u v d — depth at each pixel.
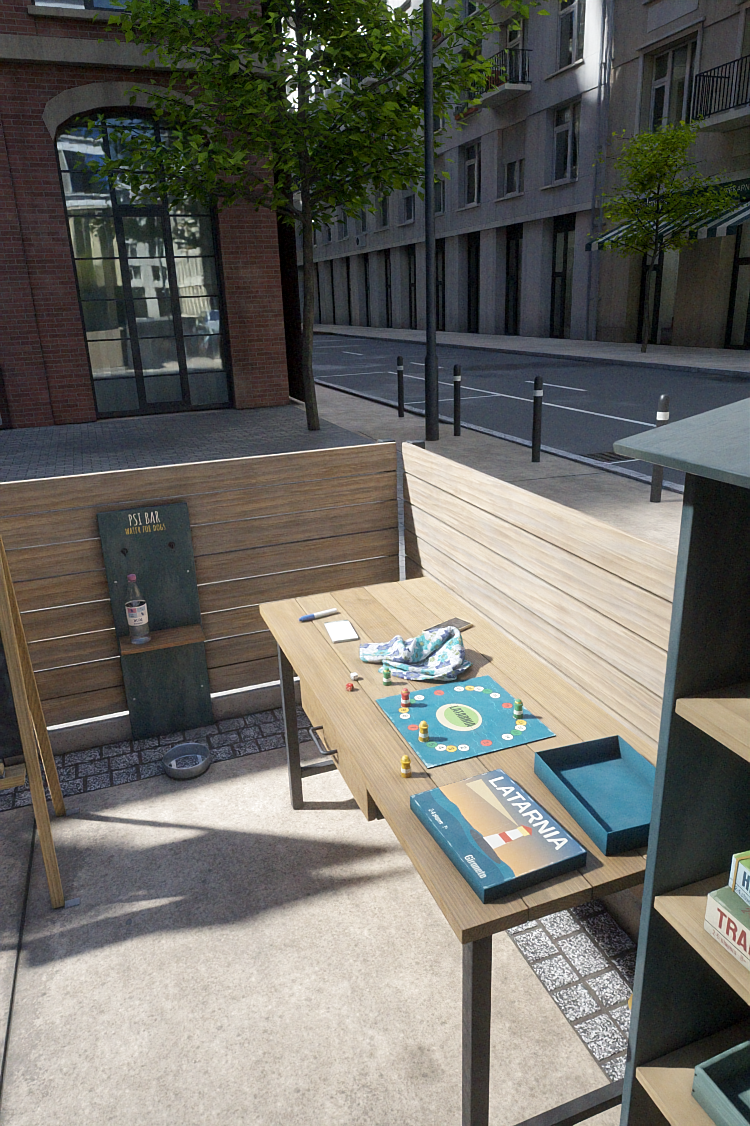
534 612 2.413
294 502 3.176
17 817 2.762
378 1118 1.703
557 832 1.375
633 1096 1.303
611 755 1.642
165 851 2.561
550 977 2.032
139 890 2.394
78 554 2.935
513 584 2.514
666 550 1.797
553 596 2.293
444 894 1.283
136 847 2.585
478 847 1.345
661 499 6.554
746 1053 1.242
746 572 1.021
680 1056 1.291
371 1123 1.693
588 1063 1.806
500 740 1.711
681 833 1.137
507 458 8.404
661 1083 1.249
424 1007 1.964
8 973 2.113
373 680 2.009
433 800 1.475
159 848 2.576
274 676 3.391
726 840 1.180
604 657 2.093
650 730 1.950
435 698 1.900
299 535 3.230
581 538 2.112
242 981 2.059
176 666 3.174
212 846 2.576
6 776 2.193
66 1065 1.849
